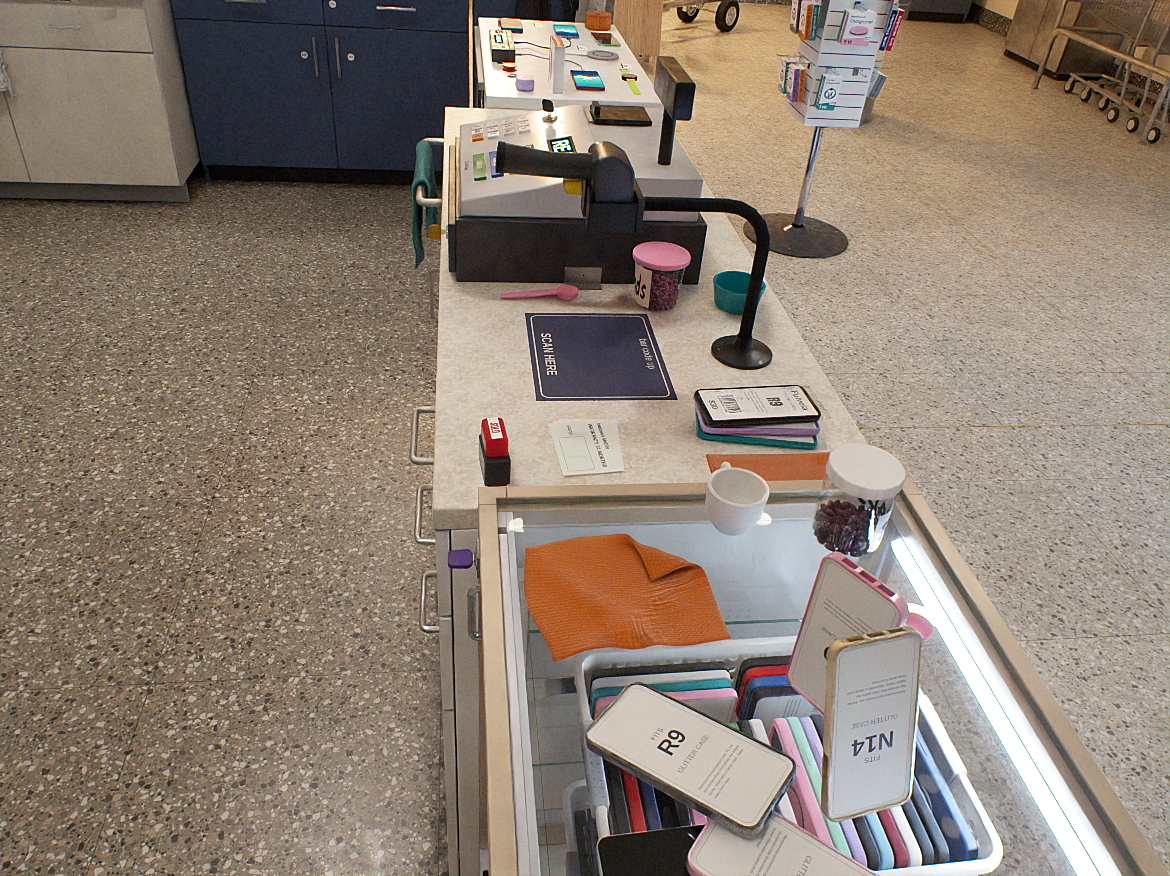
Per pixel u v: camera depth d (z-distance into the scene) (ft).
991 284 12.329
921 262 12.770
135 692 5.971
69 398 8.608
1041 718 2.515
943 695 6.449
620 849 2.065
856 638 2.081
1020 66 23.911
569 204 4.478
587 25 9.318
